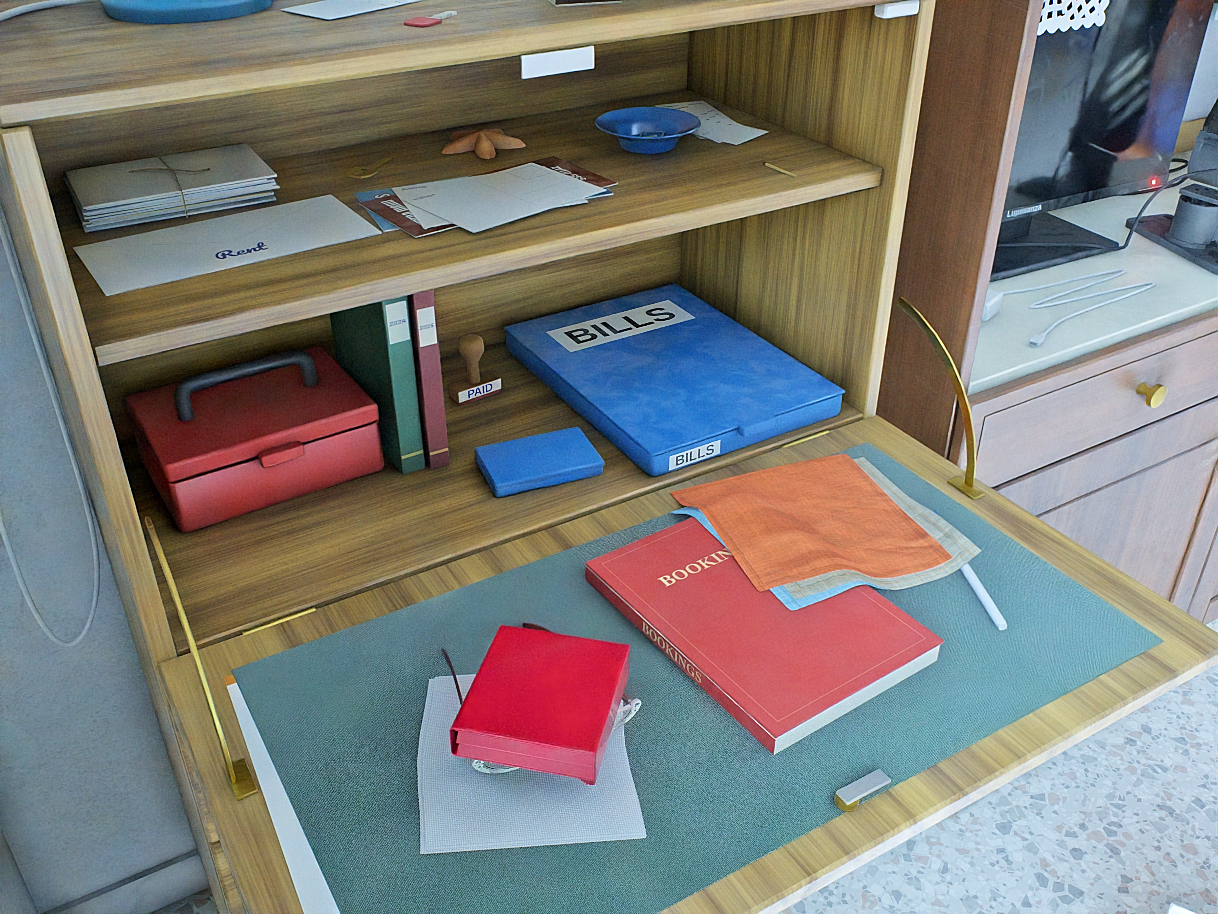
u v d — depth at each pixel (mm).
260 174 993
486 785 775
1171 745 1736
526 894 706
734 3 880
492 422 1184
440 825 746
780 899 706
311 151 1119
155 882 1477
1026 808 1636
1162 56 1470
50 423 1135
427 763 791
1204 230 1492
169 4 814
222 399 1076
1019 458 1296
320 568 978
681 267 1428
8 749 1284
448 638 906
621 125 1132
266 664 882
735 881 714
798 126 1159
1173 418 1443
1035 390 1251
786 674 843
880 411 1331
